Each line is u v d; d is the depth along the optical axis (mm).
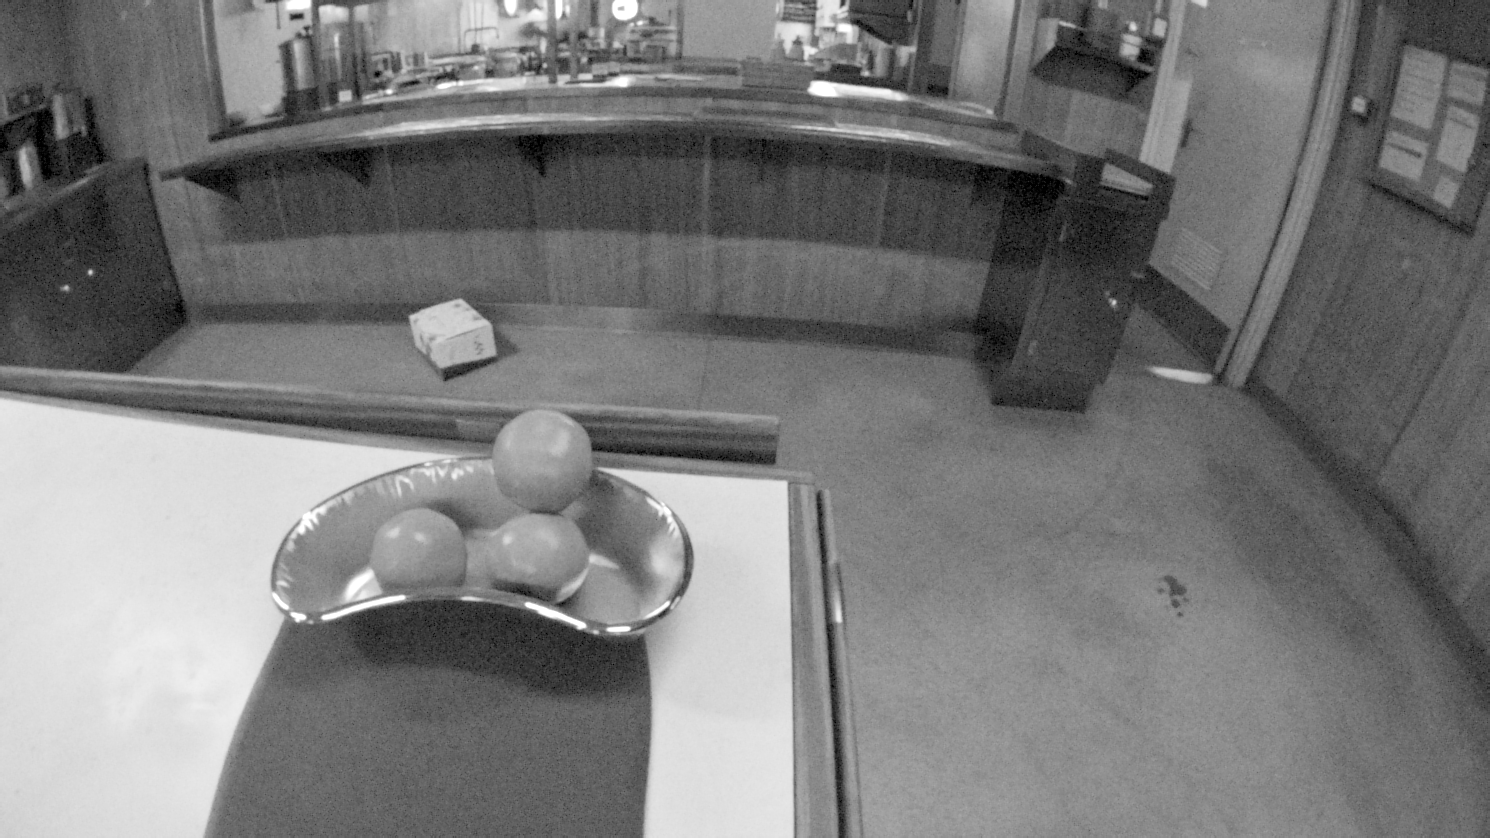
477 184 1914
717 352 2149
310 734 244
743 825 242
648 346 2160
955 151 1522
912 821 867
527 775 251
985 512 1525
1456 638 968
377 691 275
